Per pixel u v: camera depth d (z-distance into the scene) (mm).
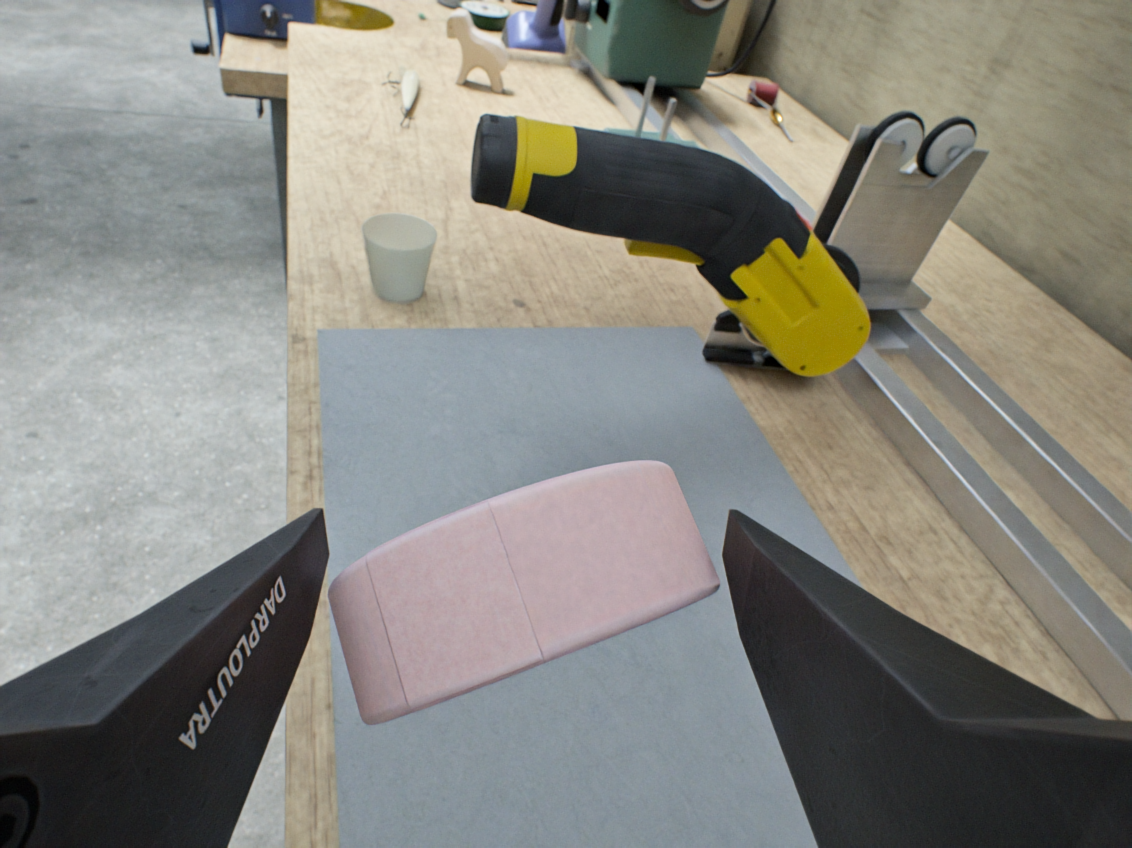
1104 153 564
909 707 76
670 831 235
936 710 72
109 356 1487
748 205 329
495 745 245
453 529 103
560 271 492
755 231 337
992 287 599
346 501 311
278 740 993
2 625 1042
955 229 681
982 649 316
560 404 384
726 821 240
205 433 1380
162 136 2246
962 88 684
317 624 269
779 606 103
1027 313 574
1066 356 532
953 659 81
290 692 248
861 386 436
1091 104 571
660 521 113
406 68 739
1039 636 327
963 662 81
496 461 344
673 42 748
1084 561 370
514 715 254
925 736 73
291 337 389
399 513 311
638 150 313
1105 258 567
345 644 117
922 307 500
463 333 416
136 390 1430
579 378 404
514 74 787
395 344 397
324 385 362
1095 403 489
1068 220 593
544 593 100
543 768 242
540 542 103
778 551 108
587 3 773
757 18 989
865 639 85
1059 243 602
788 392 434
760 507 353
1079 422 468
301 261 445
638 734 257
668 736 258
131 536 1187
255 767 101
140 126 2269
